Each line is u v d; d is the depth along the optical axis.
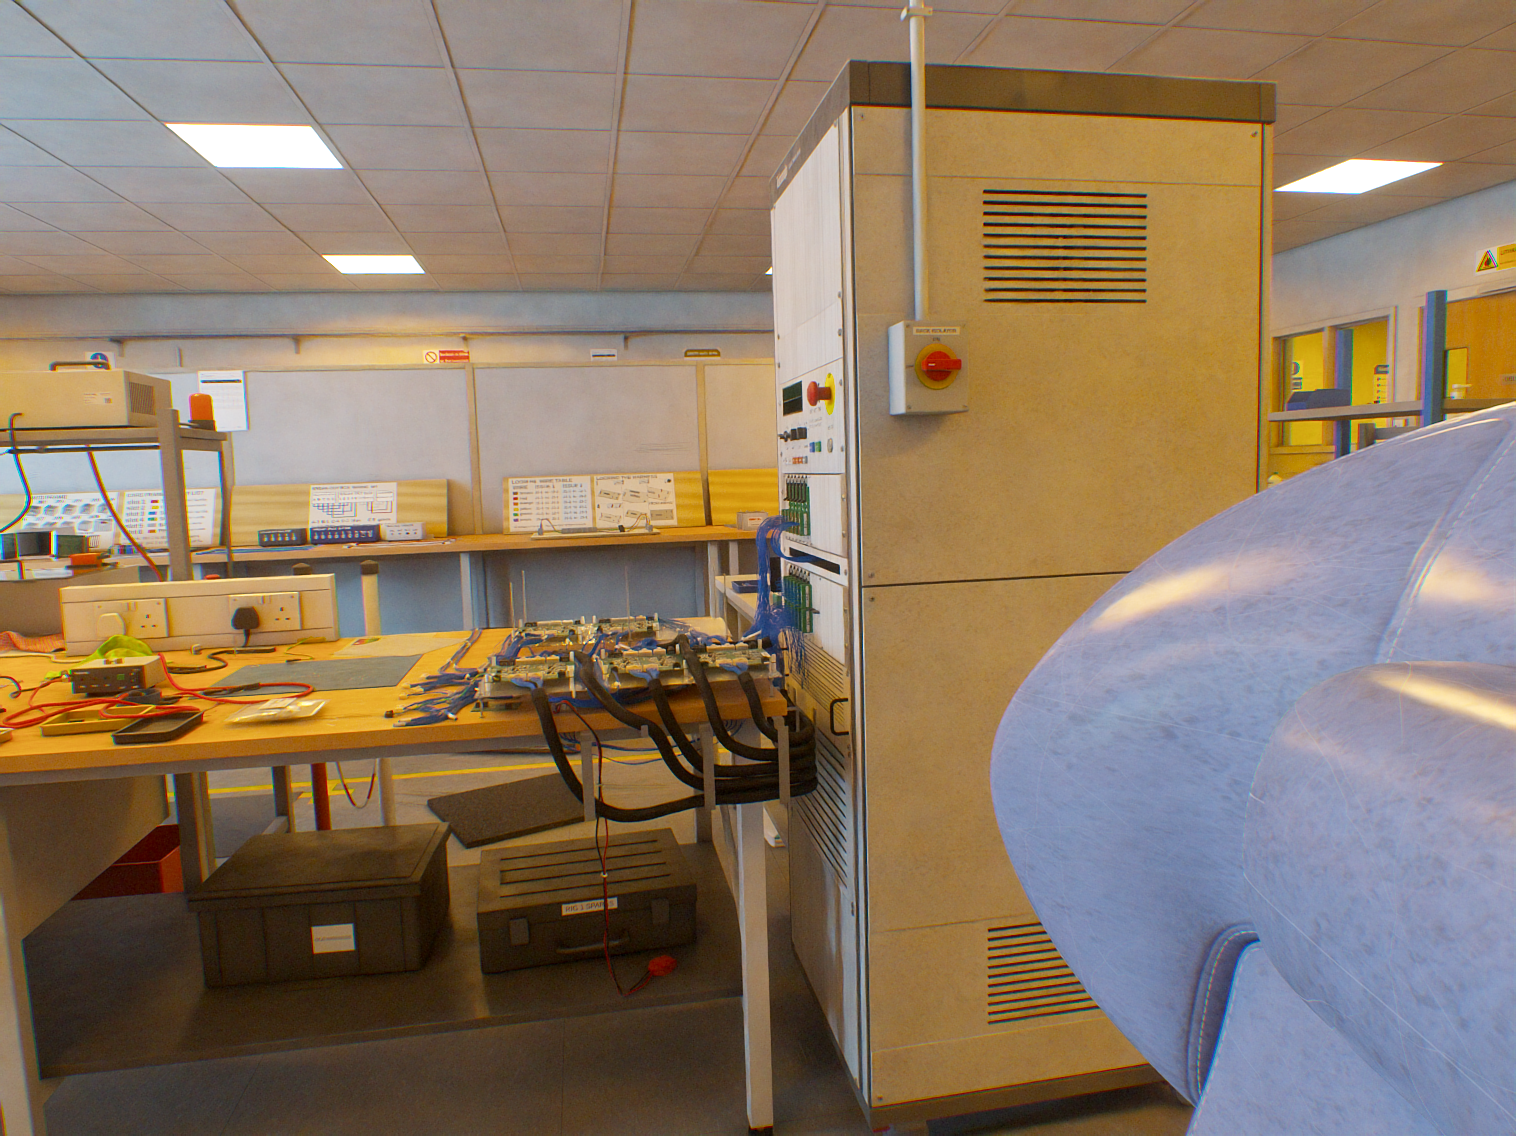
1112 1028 1.613
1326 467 0.352
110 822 1.838
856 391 1.432
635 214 5.418
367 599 2.715
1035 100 1.435
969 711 1.510
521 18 3.024
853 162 1.396
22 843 1.547
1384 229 6.019
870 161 1.399
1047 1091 1.602
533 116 3.870
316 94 3.560
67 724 1.424
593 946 1.733
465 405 4.991
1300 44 3.373
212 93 3.509
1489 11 3.131
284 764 1.463
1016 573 1.502
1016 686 1.520
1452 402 2.691
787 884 2.700
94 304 7.054
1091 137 1.456
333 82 3.458
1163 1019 0.375
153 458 4.748
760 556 1.828
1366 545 0.314
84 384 2.175
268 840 1.934
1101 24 3.180
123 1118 1.762
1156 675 0.372
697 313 7.854
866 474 1.443
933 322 1.367
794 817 2.016
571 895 1.776
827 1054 1.909
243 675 1.826
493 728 1.439
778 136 4.195
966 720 1.510
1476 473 0.296
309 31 3.055
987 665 1.508
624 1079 1.849
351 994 1.676
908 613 1.476
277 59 3.249
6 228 5.189
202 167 4.330
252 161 4.279
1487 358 5.374
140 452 4.735
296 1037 1.548
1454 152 4.648
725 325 7.903
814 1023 2.018
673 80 3.556
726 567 5.320
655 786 3.575
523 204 5.135
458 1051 1.954
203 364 7.228
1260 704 0.333
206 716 1.519
